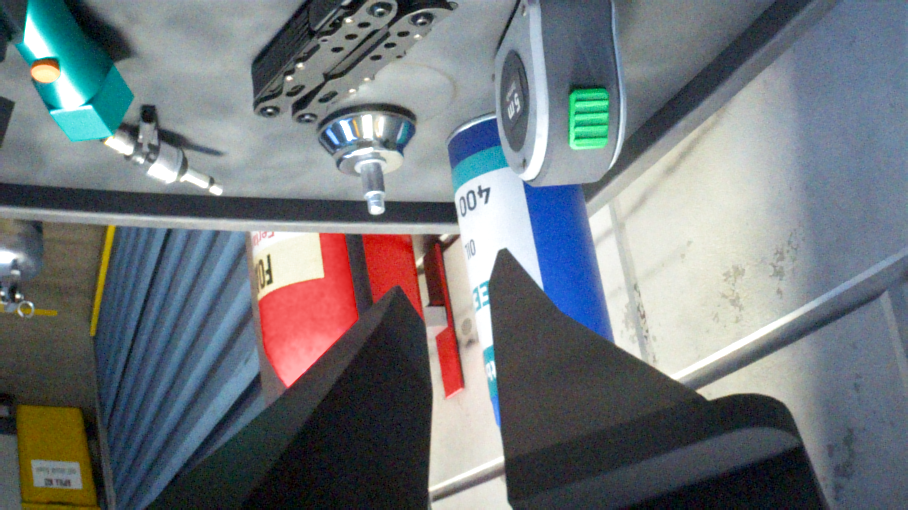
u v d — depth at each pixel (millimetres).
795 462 101
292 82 454
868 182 537
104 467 3517
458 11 477
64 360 4299
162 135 524
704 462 102
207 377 1632
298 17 447
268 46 471
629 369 119
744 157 629
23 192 543
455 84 534
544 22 455
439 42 496
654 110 604
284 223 611
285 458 128
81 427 5079
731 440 101
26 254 2178
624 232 742
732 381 616
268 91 463
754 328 604
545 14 455
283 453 128
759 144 618
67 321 3816
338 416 145
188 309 1766
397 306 178
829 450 536
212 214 592
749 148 625
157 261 3377
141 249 2346
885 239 522
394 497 150
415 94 535
